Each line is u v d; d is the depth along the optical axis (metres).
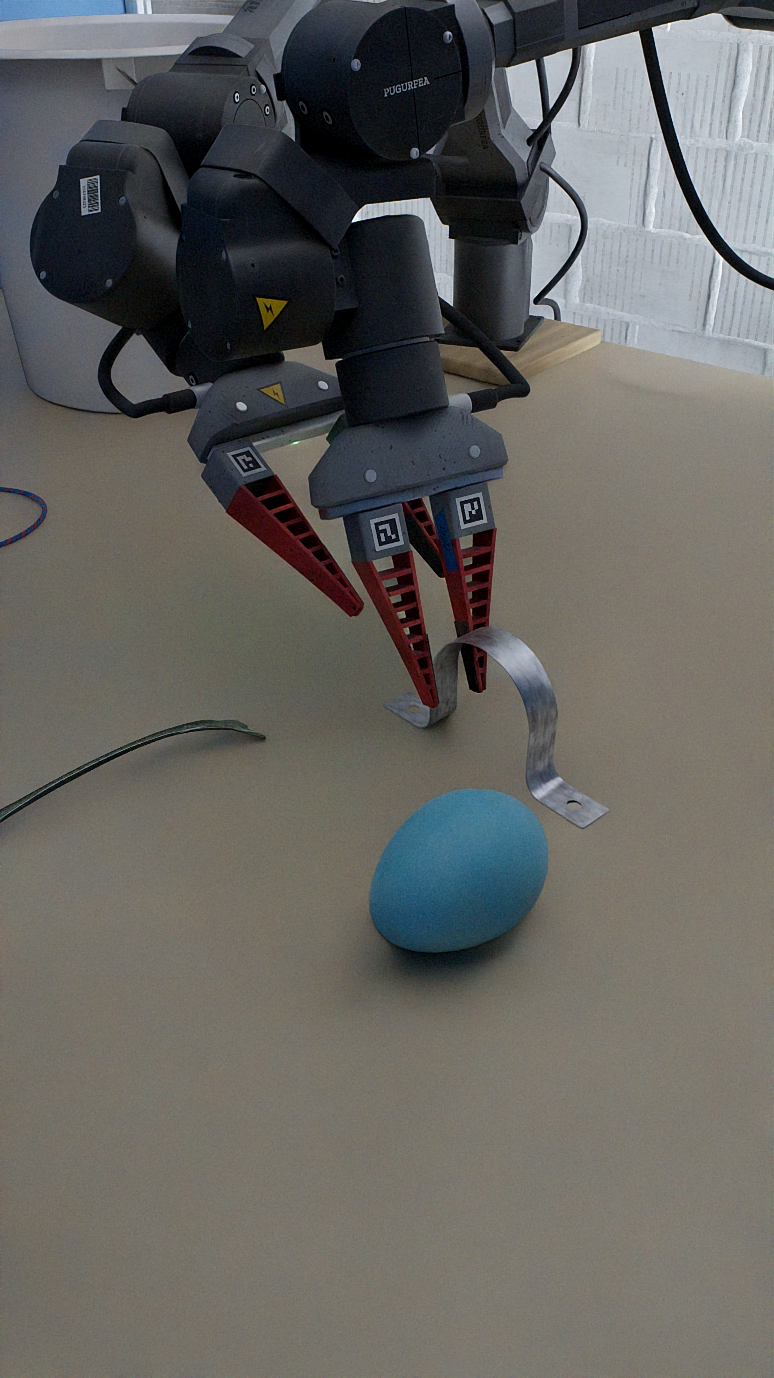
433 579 0.738
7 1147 0.409
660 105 0.619
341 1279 0.368
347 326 0.527
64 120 0.839
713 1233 0.379
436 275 2.596
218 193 0.477
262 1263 0.373
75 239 0.551
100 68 0.818
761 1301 0.361
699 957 0.477
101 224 0.546
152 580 0.741
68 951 0.484
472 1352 0.350
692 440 0.916
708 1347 0.350
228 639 0.682
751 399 0.986
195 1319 0.359
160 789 0.570
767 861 0.523
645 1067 0.433
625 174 2.223
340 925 0.494
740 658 0.659
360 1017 0.454
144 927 0.494
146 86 0.597
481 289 1.040
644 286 2.296
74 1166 0.402
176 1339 0.354
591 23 0.525
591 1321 0.357
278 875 0.519
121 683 0.646
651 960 0.476
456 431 0.557
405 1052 0.440
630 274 2.304
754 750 0.589
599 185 2.265
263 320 0.495
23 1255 0.376
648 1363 0.346
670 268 2.246
